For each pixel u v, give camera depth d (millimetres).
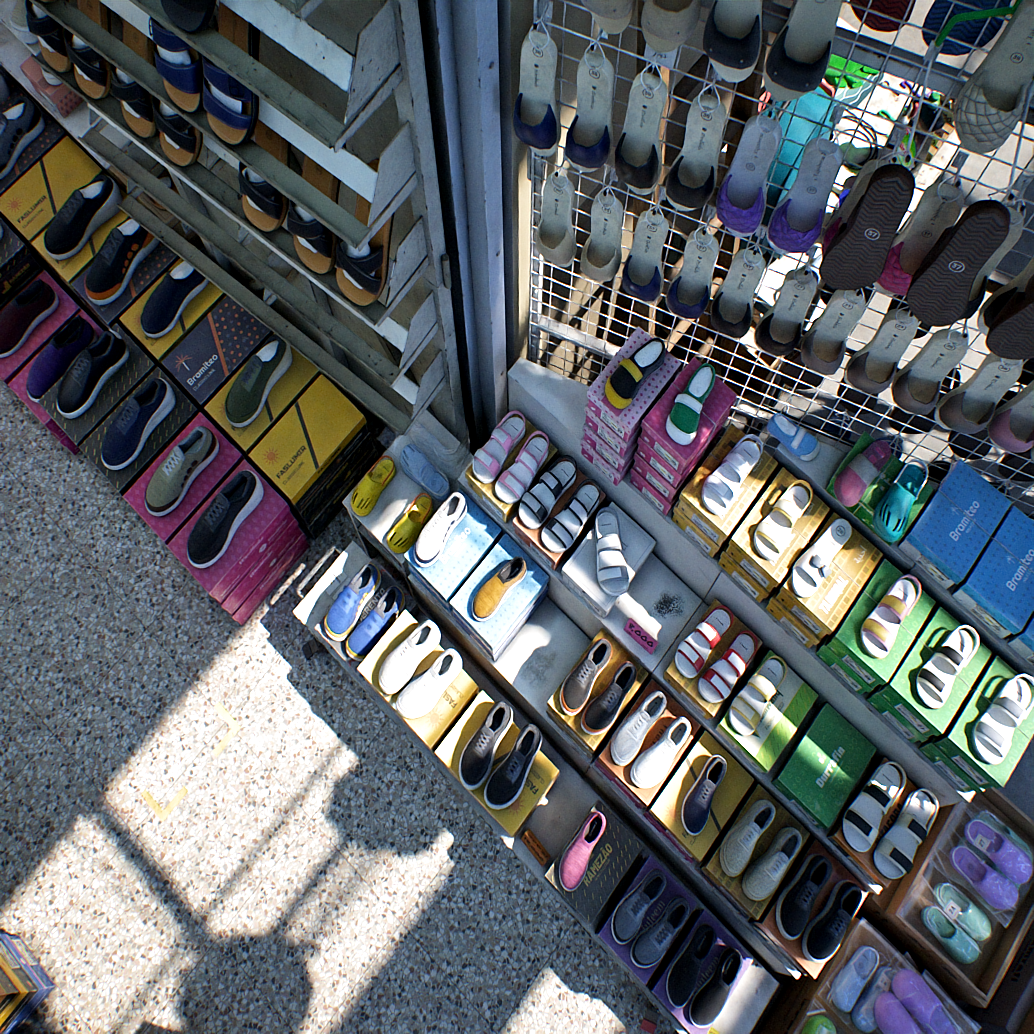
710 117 1496
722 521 2097
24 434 3369
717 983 2344
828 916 2202
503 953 2850
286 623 3159
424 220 1991
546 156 1847
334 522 3268
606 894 2465
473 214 2058
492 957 2846
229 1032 2784
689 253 1791
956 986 2585
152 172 2784
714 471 2119
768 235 1635
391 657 2548
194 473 2911
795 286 1745
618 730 2354
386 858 2932
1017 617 1932
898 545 2067
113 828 2959
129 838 2950
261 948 2853
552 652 2633
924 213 1473
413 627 2641
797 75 1316
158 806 2979
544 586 2560
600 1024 2791
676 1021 2465
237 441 2970
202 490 2919
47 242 3116
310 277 2304
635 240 1825
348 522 3268
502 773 2445
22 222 3216
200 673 3108
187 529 2881
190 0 1559
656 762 2303
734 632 2341
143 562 3224
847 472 1998
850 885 2205
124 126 2186
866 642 1998
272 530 2935
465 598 2491
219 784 3000
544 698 2594
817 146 1449
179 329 3091
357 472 3203
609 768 2364
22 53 2857
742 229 1620
